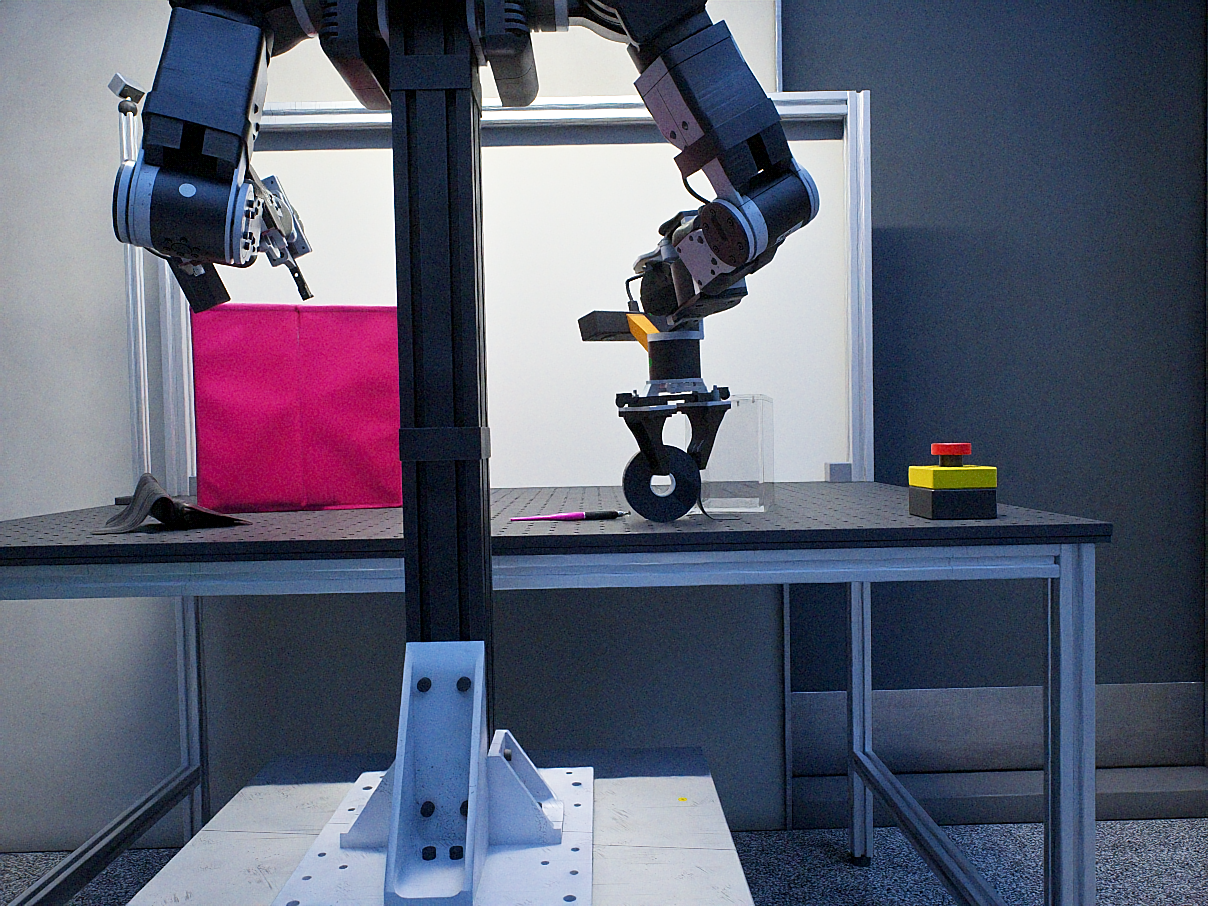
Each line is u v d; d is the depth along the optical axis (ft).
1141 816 5.767
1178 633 6.155
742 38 5.562
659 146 5.210
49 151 5.503
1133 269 6.060
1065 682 2.837
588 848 2.193
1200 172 6.046
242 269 5.227
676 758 2.873
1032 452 6.090
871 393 5.134
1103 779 5.959
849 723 5.260
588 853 2.167
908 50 5.978
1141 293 6.067
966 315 6.049
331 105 5.065
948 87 5.992
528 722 5.687
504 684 5.675
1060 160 6.024
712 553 2.819
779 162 2.293
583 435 5.268
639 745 5.706
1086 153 6.026
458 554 2.224
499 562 2.818
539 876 2.059
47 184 5.510
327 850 2.211
